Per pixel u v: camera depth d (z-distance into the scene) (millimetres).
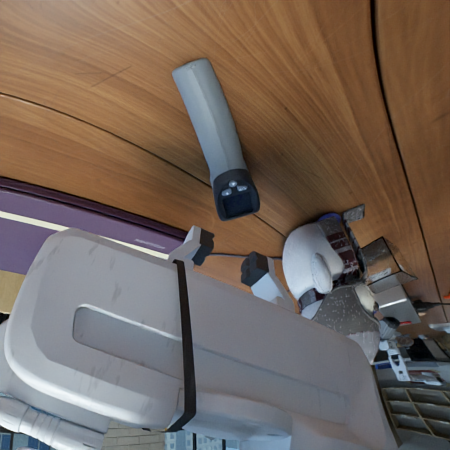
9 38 131
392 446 72
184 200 306
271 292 132
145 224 332
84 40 138
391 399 2283
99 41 139
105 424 83
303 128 185
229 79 159
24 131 219
